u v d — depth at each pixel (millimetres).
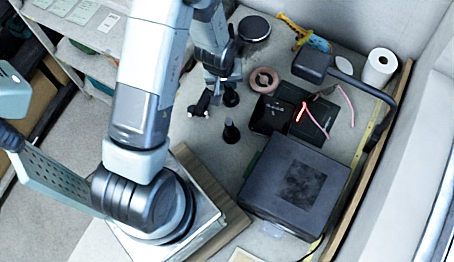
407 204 626
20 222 1832
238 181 990
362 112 1045
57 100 1993
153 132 508
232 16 1225
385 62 1012
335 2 1015
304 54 806
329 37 1170
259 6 1228
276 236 919
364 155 992
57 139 2033
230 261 896
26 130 1877
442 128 680
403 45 1000
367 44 1092
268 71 1101
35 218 1839
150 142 509
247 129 1051
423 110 700
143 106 493
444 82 723
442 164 650
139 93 490
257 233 929
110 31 1231
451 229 546
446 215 596
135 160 511
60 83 2041
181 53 516
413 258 579
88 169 1941
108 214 560
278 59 1140
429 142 671
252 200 822
